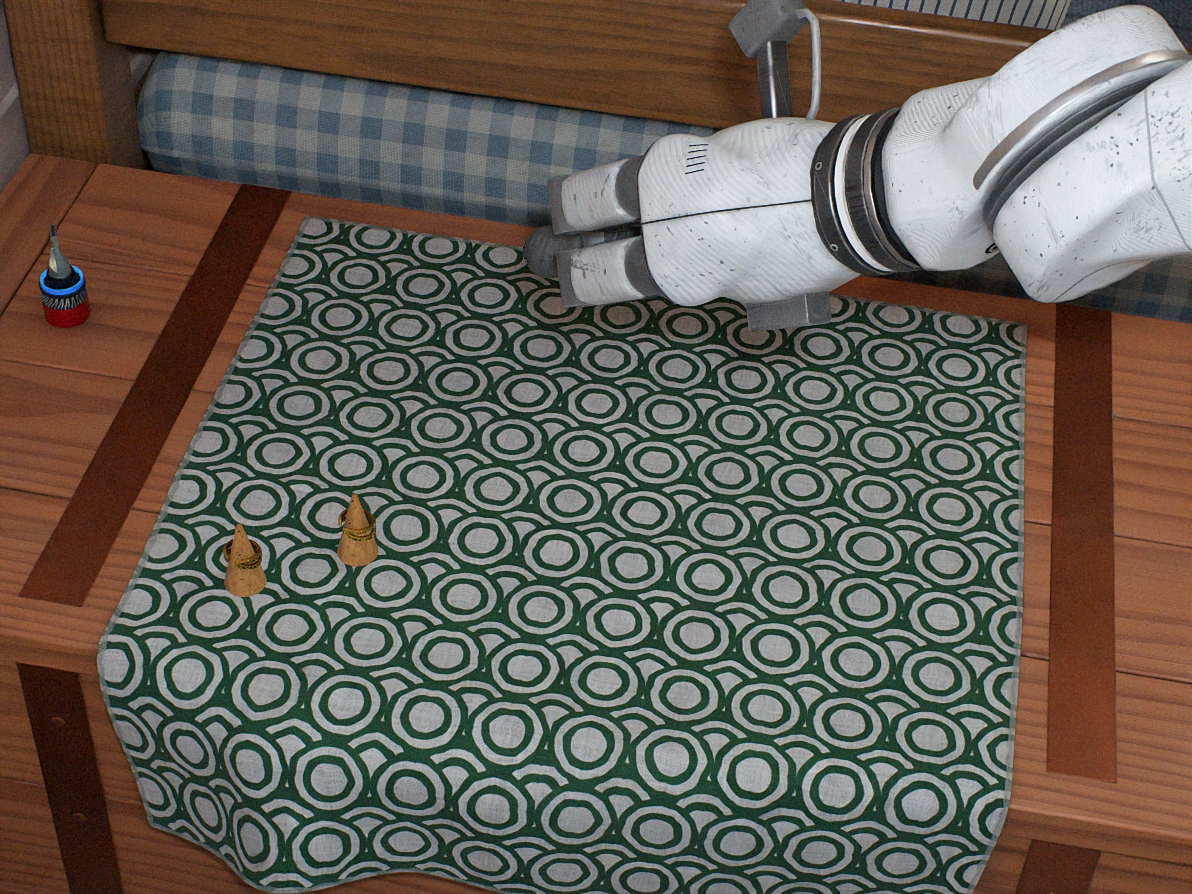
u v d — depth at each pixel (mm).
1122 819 1122
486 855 1171
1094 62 637
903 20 1416
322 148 1654
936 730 1161
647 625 1211
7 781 1309
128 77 1611
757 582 1240
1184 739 1166
